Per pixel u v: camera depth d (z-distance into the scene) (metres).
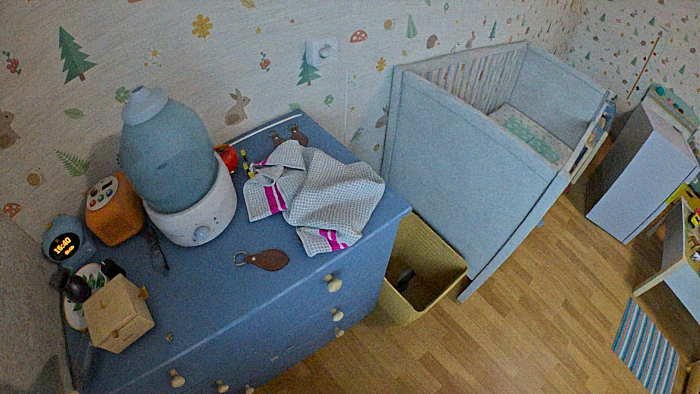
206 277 0.452
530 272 1.354
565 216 1.603
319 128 0.712
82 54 0.307
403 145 1.090
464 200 0.958
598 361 0.976
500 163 0.753
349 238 0.484
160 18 0.381
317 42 0.634
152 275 0.442
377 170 1.307
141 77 0.433
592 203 1.547
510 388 0.974
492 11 1.023
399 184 1.247
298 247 0.501
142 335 0.367
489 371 1.039
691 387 0.614
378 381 1.038
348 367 1.077
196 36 0.461
